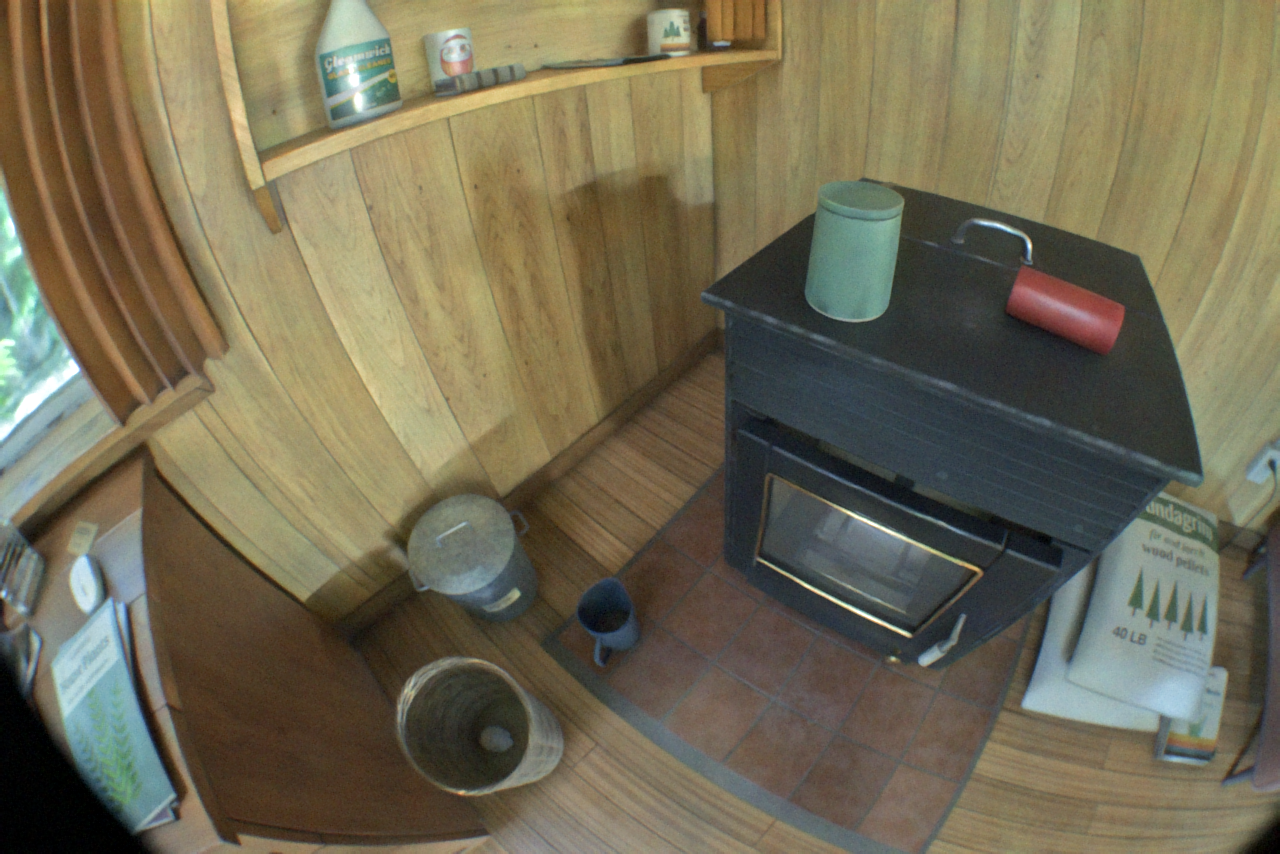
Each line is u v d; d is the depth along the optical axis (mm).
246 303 497
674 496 1167
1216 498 687
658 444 1329
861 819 428
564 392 1161
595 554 1015
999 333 431
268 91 434
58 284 184
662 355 1476
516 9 712
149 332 318
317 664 460
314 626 568
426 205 725
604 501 1155
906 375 399
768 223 1352
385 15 534
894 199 431
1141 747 326
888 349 423
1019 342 415
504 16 700
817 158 1156
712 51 1011
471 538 781
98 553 165
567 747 595
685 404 1470
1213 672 354
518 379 1021
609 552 1021
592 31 863
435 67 572
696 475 1227
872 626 649
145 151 303
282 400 574
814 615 797
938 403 437
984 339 425
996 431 398
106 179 225
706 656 781
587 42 865
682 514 1107
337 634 639
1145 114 605
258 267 504
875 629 649
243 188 454
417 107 480
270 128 456
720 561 986
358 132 412
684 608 883
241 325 495
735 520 741
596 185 1041
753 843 415
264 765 149
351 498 715
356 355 683
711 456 1284
